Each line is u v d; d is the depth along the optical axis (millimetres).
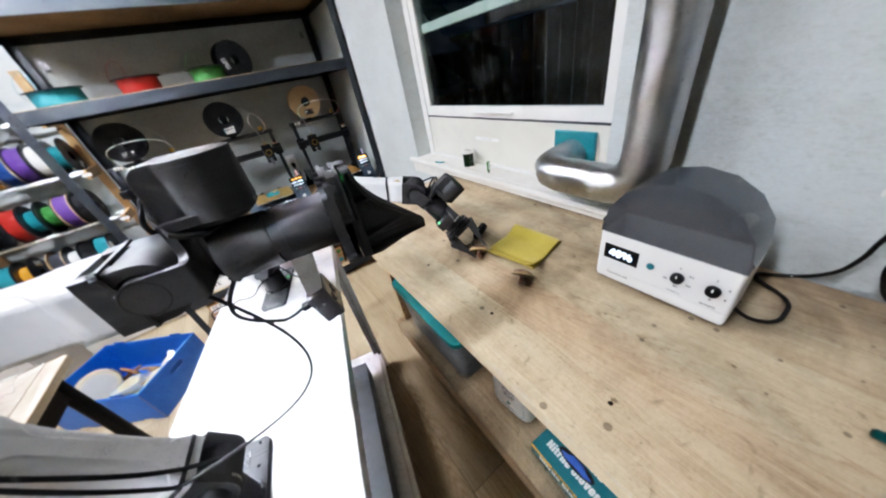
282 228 267
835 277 550
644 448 392
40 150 1243
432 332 1262
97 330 230
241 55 1778
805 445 366
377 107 1822
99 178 1774
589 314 592
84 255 1727
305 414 551
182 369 1650
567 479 837
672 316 555
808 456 357
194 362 1727
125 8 1374
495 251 818
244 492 407
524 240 835
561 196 964
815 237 548
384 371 1392
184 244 242
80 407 881
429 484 1102
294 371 640
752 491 340
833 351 454
